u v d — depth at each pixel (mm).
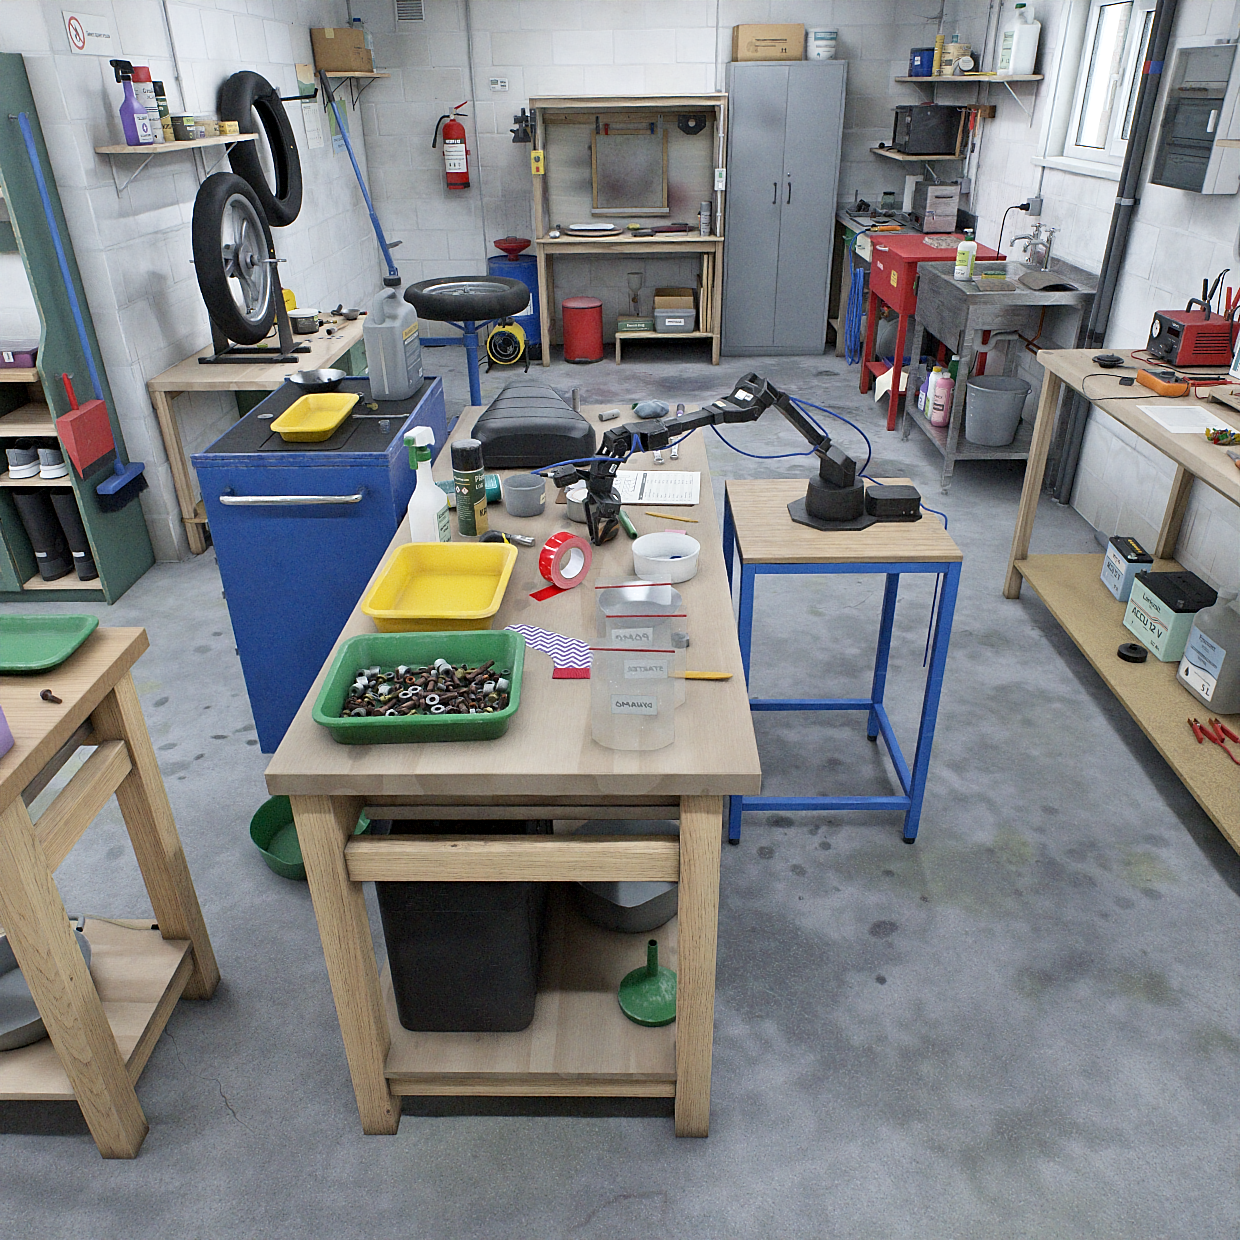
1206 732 2580
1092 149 4464
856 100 6516
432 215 6897
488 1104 1855
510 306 5051
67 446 3324
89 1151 1784
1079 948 2168
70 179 3332
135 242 3668
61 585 3642
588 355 6741
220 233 3590
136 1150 1772
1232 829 2266
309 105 5565
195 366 3929
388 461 2235
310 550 2344
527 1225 1657
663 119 6308
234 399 4543
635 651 1371
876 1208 1674
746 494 2413
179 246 4011
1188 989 2067
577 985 1876
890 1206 1677
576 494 2202
